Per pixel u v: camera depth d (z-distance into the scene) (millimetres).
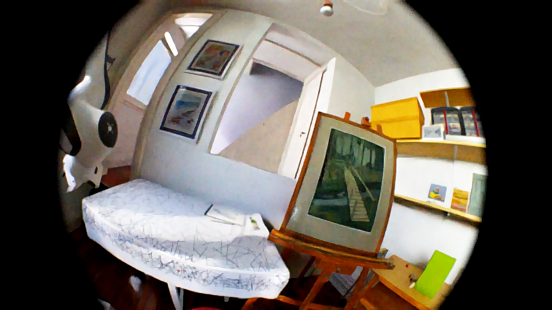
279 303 767
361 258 440
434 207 376
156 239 283
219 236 477
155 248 248
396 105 704
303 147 1431
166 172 742
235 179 892
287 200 1023
